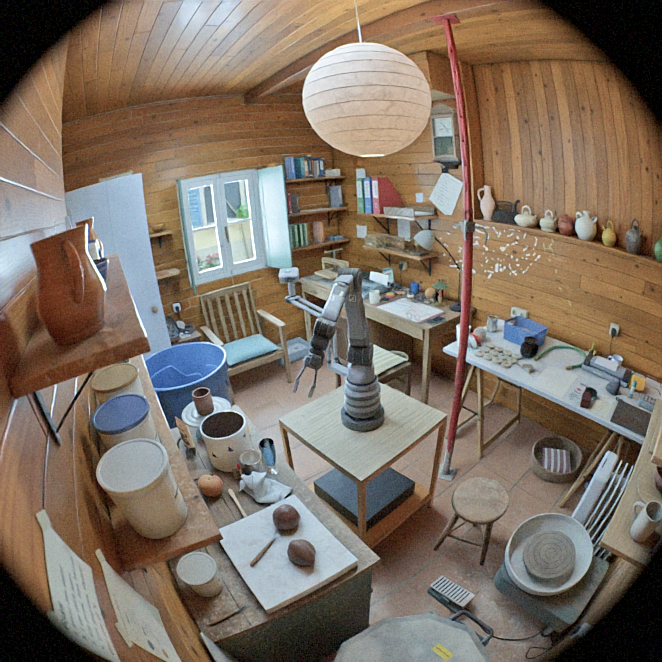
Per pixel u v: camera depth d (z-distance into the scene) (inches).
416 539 68.26
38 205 23.52
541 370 71.90
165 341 102.62
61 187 39.19
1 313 12.38
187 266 125.00
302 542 35.03
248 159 123.78
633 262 58.90
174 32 47.78
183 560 31.56
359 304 54.30
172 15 39.97
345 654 28.40
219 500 45.26
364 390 61.17
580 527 45.98
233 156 120.19
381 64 40.81
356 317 55.73
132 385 30.33
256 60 77.42
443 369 127.45
